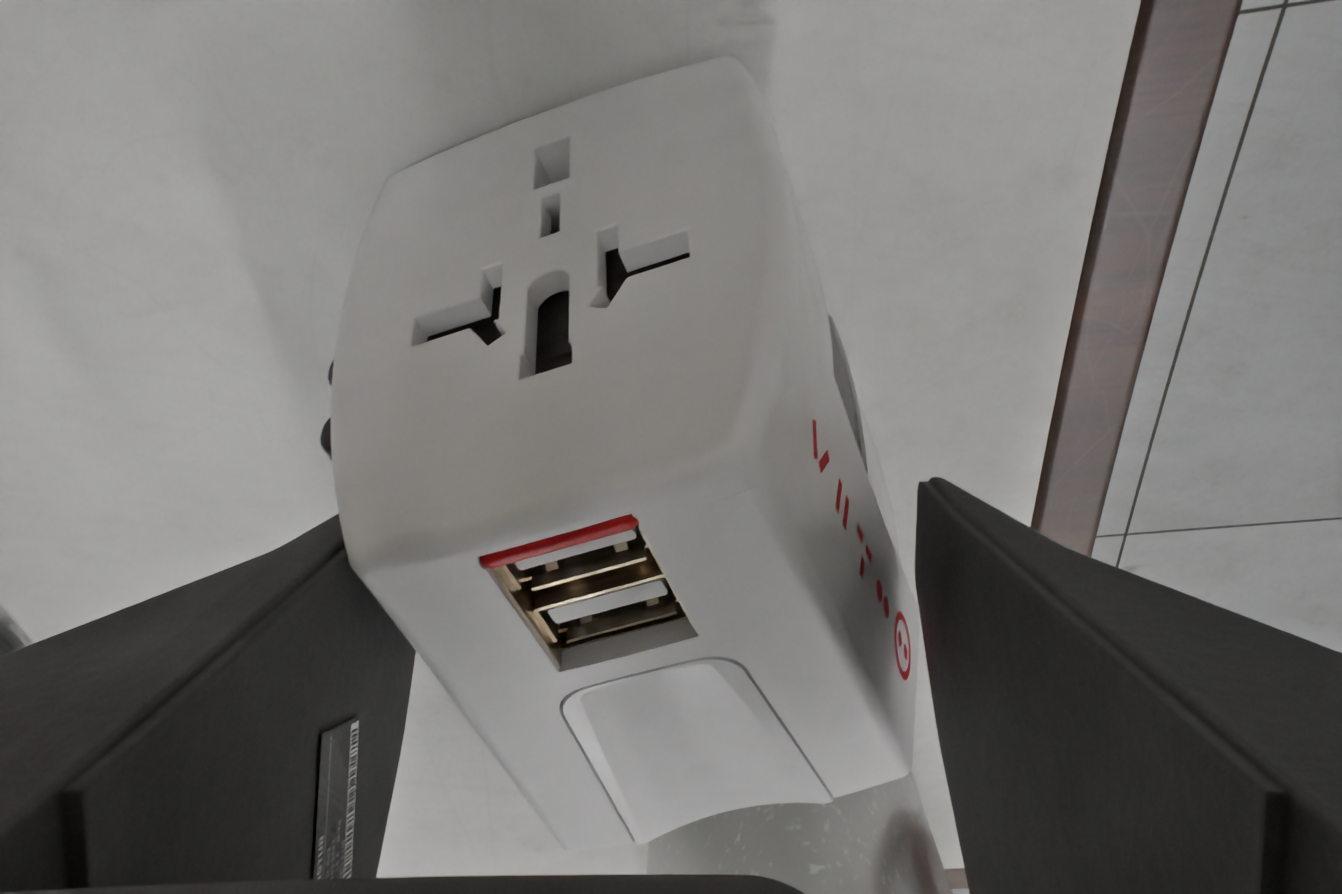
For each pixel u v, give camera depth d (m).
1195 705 0.074
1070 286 0.168
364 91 0.144
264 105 0.145
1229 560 1.418
